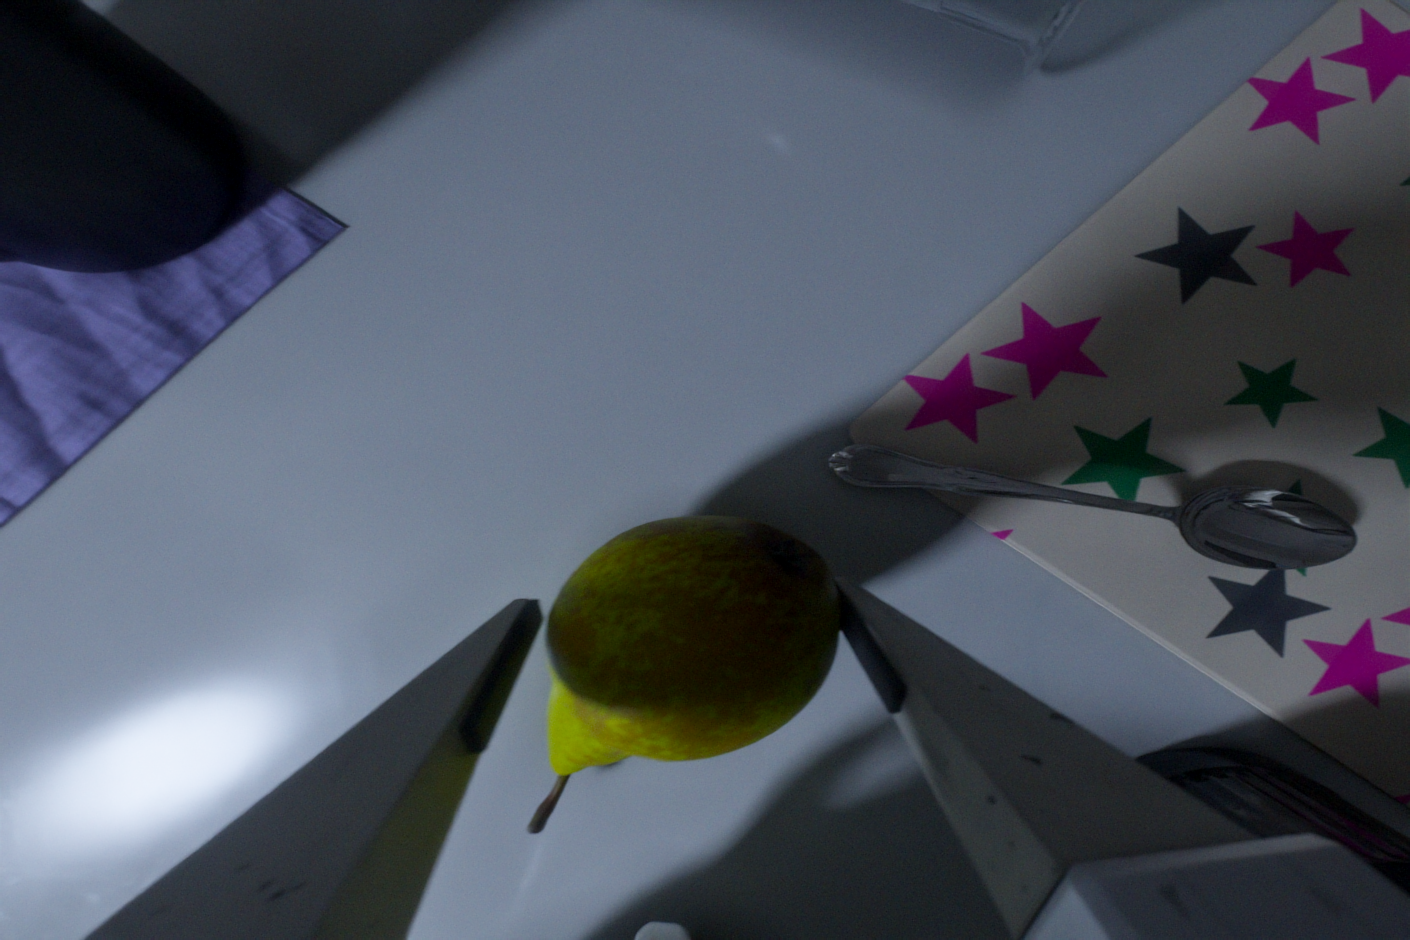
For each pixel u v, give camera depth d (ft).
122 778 0.394
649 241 0.409
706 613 0.221
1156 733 0.411
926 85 0.415
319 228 0.400
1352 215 0.412
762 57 0.413
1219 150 0.411
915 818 0.406
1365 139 0.413
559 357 0.406
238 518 0.399
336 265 0.403
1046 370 0.405
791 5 0.414
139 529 0.397
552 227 0.407
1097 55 0.419
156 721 0.395
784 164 0.412
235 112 0.403
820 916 0.404
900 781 0.406
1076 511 0.404
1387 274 0.412
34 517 0.396
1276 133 0.412
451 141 0.407
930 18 0.416
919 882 0.406
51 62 0.278
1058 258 0.407
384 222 0.405
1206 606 0.405
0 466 0.392
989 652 0.409
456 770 0.193
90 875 0.392
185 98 0.354
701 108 0.411
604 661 0.224
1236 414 0.408
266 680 0.397
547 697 0.402
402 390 0.403
